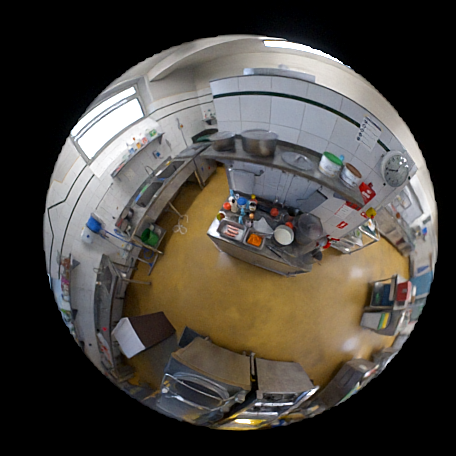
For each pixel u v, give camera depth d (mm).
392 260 1260
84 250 537
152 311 1444
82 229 488
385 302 699
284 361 982
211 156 584
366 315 902
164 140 1457
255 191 1152
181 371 433
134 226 1195
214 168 2576
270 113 413
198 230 2105
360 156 325
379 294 940
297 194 938
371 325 599
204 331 1345
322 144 444
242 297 1585
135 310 1399
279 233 1008
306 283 1580
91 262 679
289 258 940
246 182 964
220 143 521
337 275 1545
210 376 451
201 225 2146
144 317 979
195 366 533
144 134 983
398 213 843
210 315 1473
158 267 1831
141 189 1514
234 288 1651
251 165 869
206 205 2341
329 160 376
